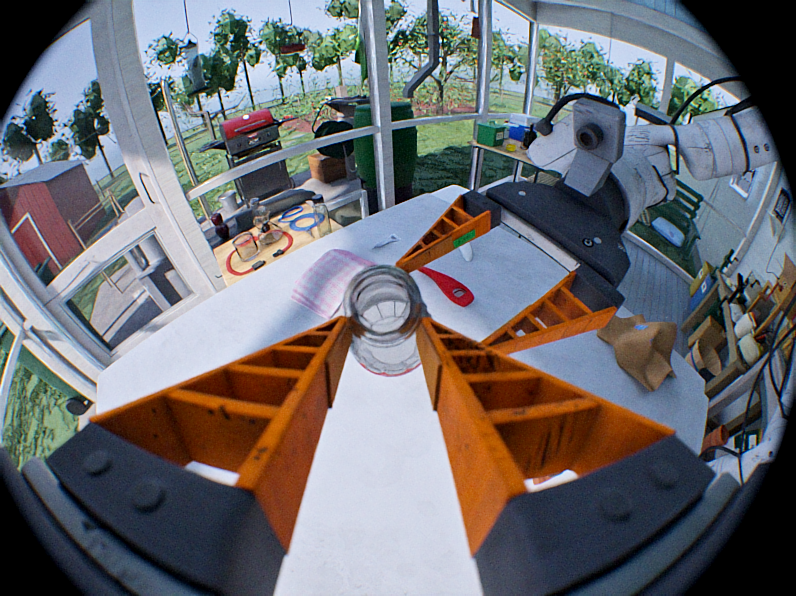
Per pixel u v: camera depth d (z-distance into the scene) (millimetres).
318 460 387
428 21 1102
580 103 104
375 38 936
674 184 153
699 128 91
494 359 62
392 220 881
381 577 248
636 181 131
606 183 135
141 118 560
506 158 3917
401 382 484
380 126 1342
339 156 2417
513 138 1836
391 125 1383
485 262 706
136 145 623
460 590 220
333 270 641
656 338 422
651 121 256
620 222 144
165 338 578
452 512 316
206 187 949
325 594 224
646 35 597
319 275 635
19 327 390
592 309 122
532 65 1769
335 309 599
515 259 711
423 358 80
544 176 1864
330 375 59
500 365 60
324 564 262
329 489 353
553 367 471
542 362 483
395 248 768
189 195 912
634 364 435
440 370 58
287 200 1404
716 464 116
